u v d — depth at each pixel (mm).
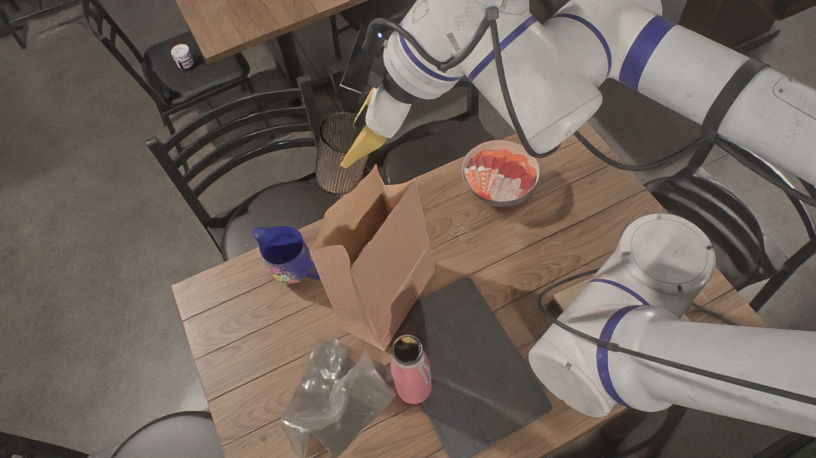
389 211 1189
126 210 2790
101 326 2482
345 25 3378
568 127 653
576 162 1494
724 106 638
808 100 605
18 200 2861
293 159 2890
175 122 3065
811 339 657
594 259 1350
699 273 990
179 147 2709
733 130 648
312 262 1274
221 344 1295
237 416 1210
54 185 2896
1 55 3434
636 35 681
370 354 1263
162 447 1461
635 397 866
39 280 2617
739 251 1649
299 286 1358
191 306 1347
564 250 1366
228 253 1746
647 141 2821
